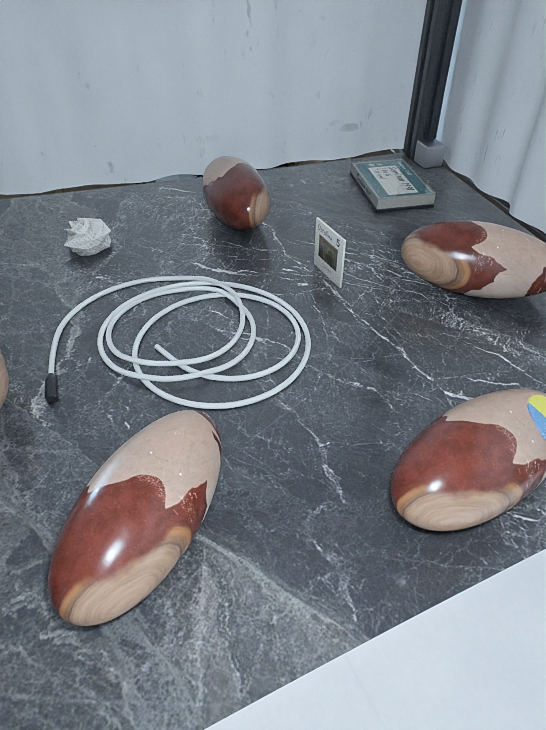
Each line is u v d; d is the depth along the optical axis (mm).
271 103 692
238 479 363
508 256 470
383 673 276
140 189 695
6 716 264
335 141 748
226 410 409
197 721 261
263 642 287
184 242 596
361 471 367
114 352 452
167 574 288
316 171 734
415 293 522
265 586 309
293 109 715
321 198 674
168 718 262
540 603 301
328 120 728
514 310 500
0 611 300
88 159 686
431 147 721
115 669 278
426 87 700
